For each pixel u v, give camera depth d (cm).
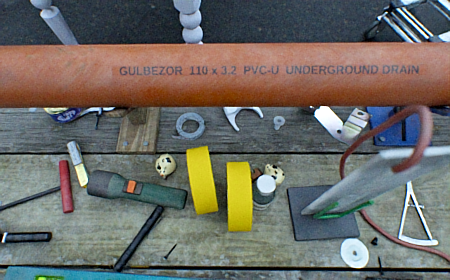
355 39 159.2
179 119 59.5
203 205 43.8
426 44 43.2
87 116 61.9
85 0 178.5
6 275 44.2
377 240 48.8
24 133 60.2
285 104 45.8
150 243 49.7
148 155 57.4
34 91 43.6
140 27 166.7
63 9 175.1
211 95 43.8
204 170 43.1
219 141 58.5
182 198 49.5
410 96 43.4
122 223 51.3
